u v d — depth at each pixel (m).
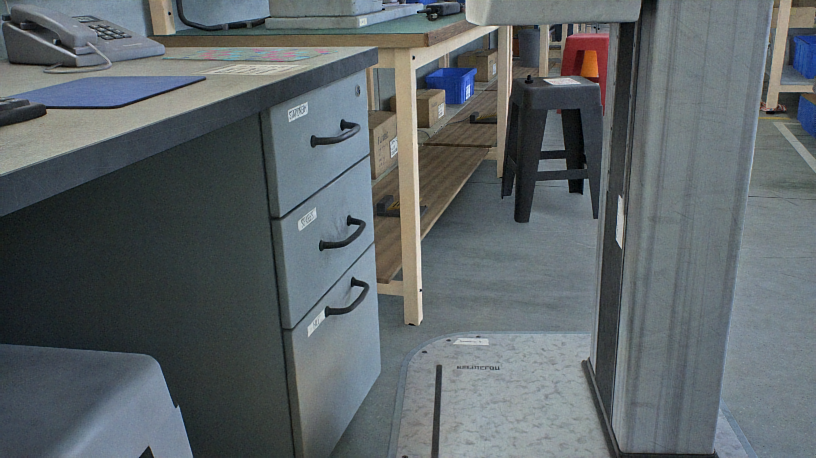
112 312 1.209
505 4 0.751
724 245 0.828
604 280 1.030
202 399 1.215
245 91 0.889
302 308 1.147
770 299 1.951
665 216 0.821
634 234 0.850
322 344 1.237
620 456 0.934
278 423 1.184
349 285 1.345
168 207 1.102
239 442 1.224
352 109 1.300
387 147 2.859
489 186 3.038
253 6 2.327
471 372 1.167
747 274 2.109
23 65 1.254
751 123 0.778
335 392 1.312
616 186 0.945
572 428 1.017
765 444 1.374
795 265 2.157
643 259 0.841
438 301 2.011
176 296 1.156
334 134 1.226
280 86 0.969
